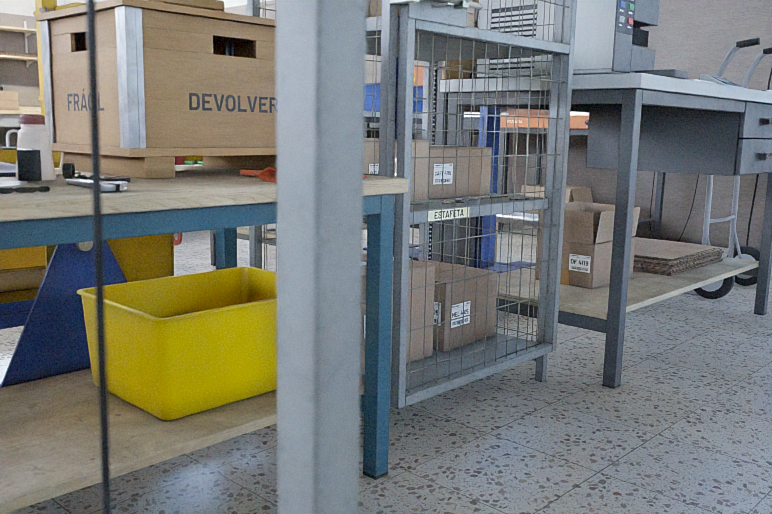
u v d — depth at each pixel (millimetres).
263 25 1513
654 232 5190
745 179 4929
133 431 1349
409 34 1621
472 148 2170
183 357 1388
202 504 1501
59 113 1515
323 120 444
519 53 2107
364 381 1640
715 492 1596
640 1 2235
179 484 1582
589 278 2554
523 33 2358
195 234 5165
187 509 1480
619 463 1727
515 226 5957
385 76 1637
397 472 1658
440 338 2143
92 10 419
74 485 1166
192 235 5116
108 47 1352
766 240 3134
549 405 2083
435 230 2622
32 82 9658
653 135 2942
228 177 1451
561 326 2930
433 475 1648
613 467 1706
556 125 2146
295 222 464
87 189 1131
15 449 1265
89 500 1508
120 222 1120
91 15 419
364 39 459
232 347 1466
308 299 463
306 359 471
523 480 1633
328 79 442
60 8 3813
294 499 495
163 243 2004
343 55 448
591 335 2809
